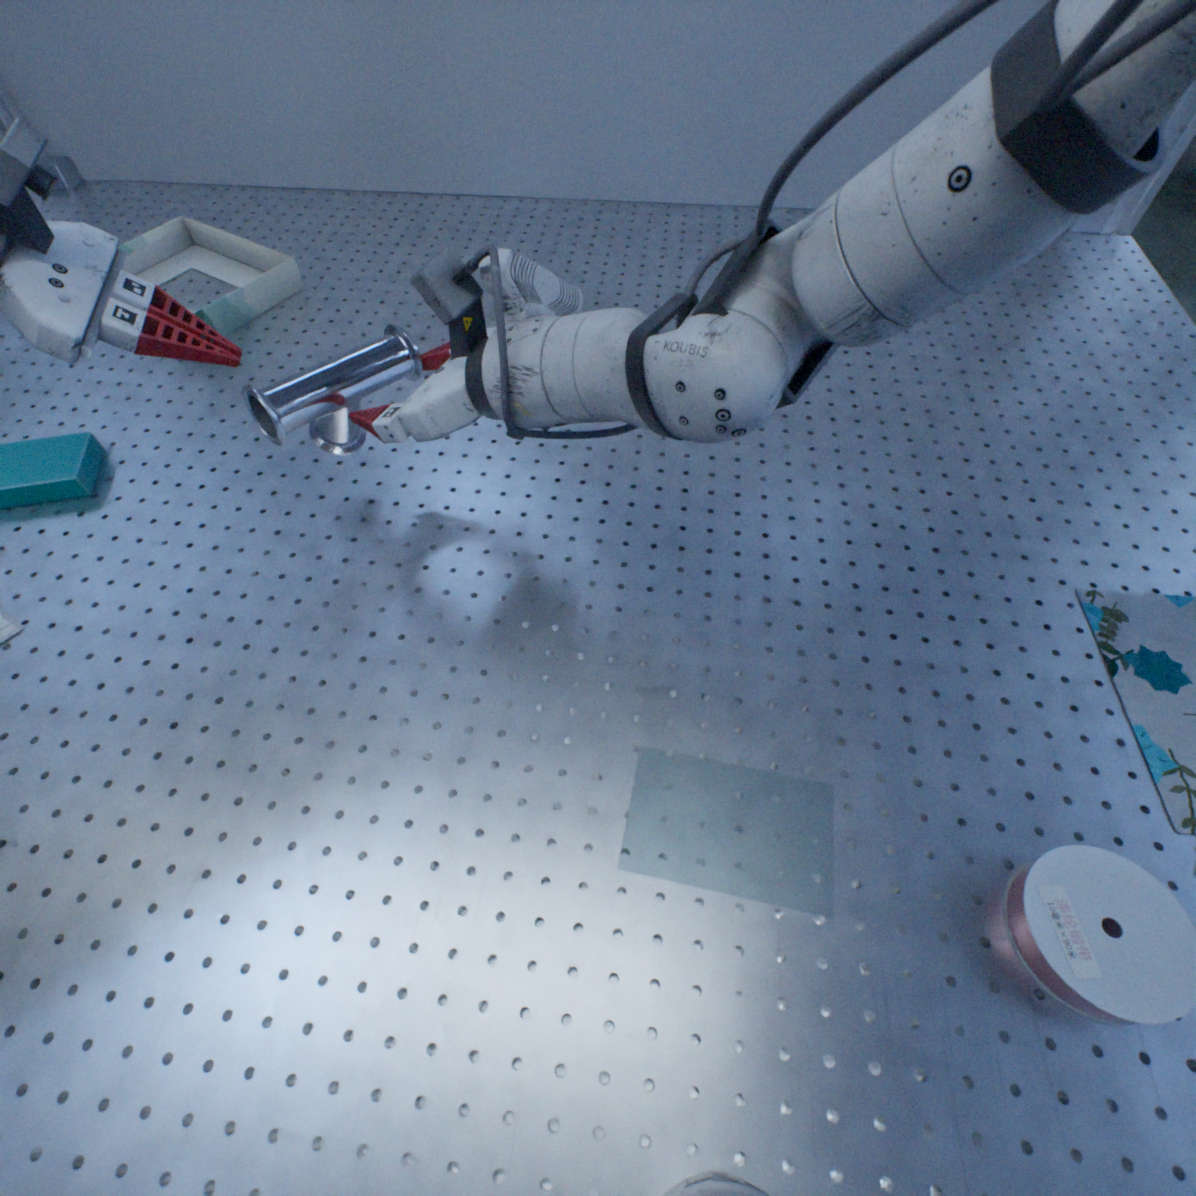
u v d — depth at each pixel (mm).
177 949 410
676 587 566
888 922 411
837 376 733
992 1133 350
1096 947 377
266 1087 368
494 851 440
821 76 838
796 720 492
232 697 512
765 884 425
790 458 657
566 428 691
